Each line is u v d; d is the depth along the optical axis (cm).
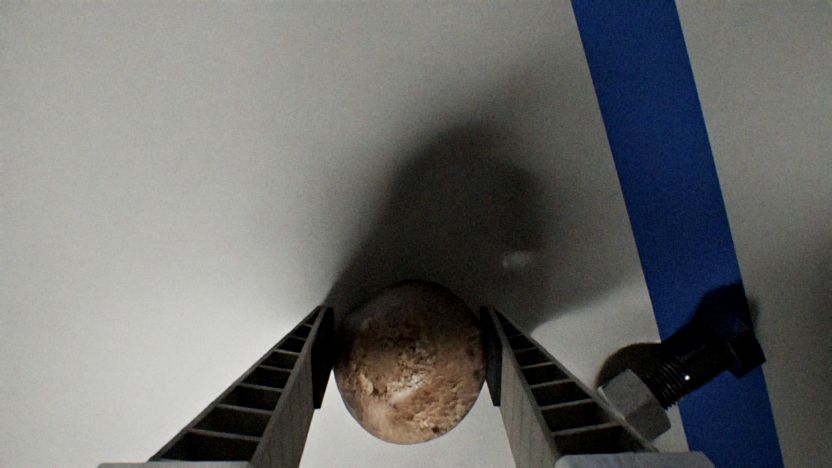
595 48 18.2
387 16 17.5
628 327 19.5
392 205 18.2
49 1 16.5
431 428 15.8
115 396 18.0
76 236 17.3
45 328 17.6
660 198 19.0
